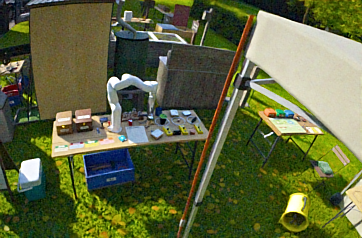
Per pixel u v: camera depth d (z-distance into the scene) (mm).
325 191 4066
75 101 3148
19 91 2921
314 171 4413
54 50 2357
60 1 1854
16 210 2104
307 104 730
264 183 3671
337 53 585
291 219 3248
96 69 2940
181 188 3078
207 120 4387
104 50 2775
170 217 2747
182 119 2822
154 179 3036
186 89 4043
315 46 642
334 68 610
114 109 2108
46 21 1975
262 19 798
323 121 695
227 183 3434
